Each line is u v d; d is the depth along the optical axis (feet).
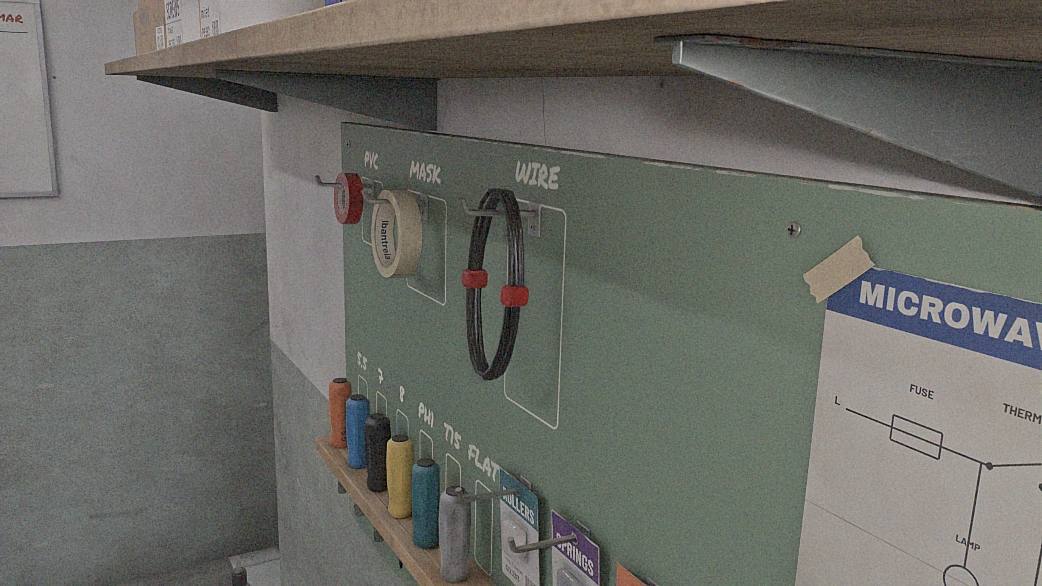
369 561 4.350
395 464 3.289
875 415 1.493
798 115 1.654
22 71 8.641
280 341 5.639
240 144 9.915
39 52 8.671
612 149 2.198
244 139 9.926
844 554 1.581
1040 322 1.228
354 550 4.568
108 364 9.690
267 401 10.743
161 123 9.438
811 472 1.634
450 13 0.889
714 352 1.849
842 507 1.576
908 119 0.957
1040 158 1.110
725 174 1.771
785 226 1.640
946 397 1.370
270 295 5.776
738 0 0.532
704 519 1.928
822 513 1.619
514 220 2.331
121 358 9.747
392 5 1.026
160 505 10.333
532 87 2.520
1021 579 1.288
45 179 8.947
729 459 1.838
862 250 1.475
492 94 2.742
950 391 1.363
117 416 9.859
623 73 1.901
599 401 2.262
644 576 2.153
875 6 0.517
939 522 1.402
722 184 1.781
